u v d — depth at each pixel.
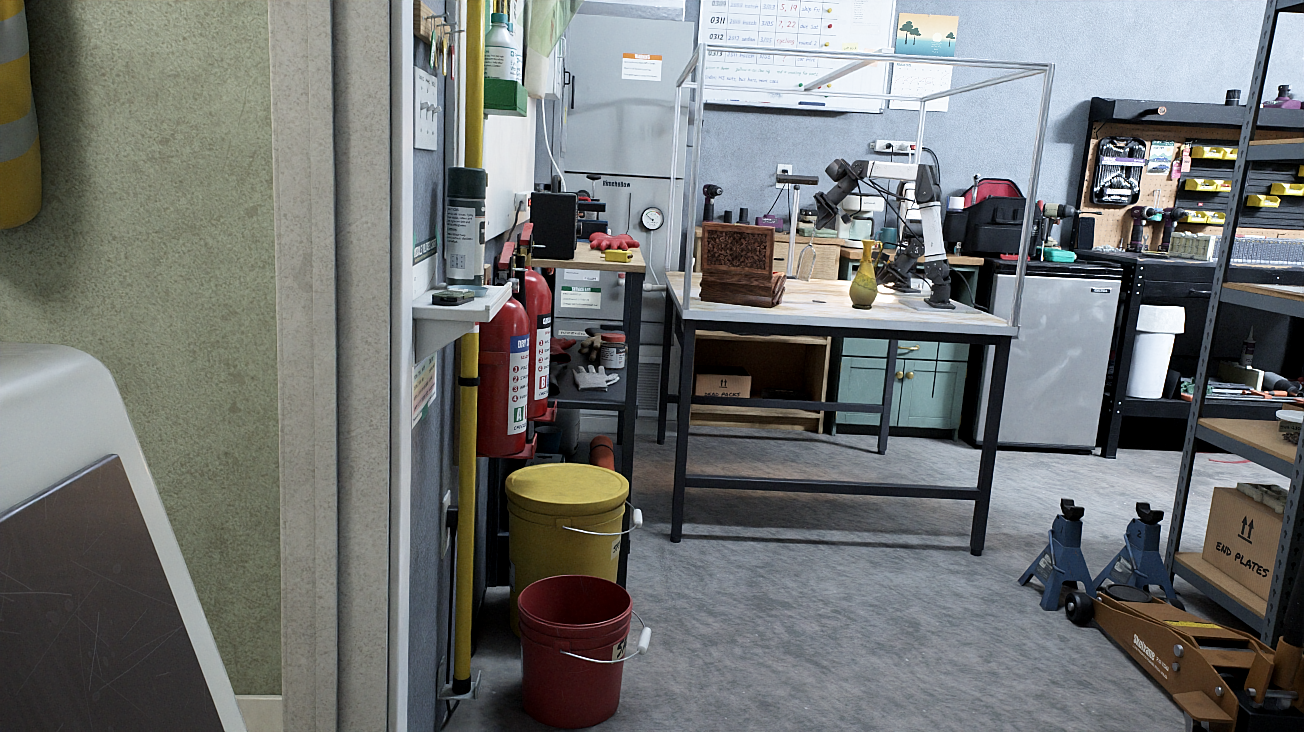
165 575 0.180
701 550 2.861
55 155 1.454
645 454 3.811
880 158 4.494
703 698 2.051
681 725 1.946
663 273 3.990
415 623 1.557
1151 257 4.086
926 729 1.990
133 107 1.445
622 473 2.481
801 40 4.361
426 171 1.461
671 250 3.972
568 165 3.873
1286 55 4.483
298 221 1.225
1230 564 2.608
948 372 4.217
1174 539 2.742
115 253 1.486
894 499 3.443
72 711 0.147
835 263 4.132
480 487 2.319
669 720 1.961
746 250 2.856
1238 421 2.673
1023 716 2.065
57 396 0.165
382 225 1.230
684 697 2.050
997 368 2.834
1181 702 1.994
